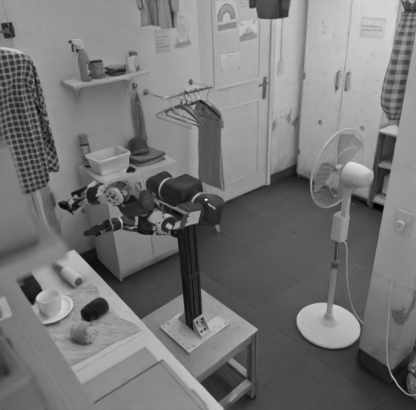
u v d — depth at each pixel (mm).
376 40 3287
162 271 3151
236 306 2787
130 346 1431
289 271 3086
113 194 1208
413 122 1645
